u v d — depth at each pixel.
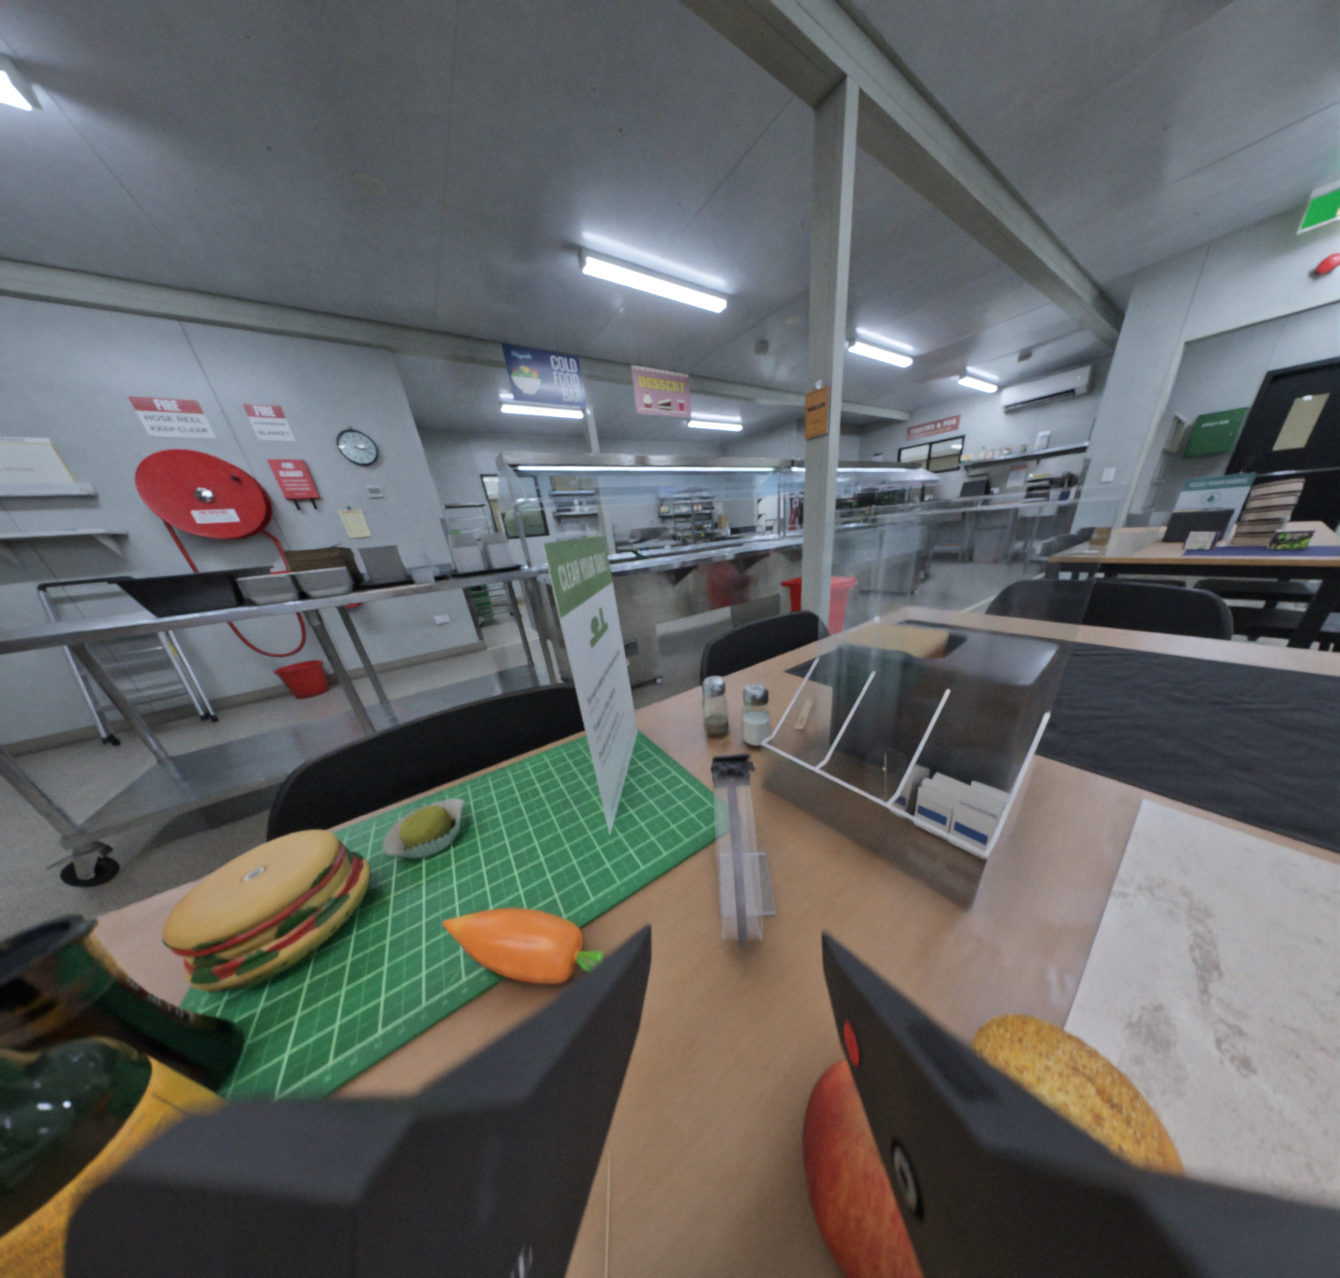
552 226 2.093
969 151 1.866
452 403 4.513
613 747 0.432
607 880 0.340
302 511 2.893
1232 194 2.336
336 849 0.317
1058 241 2.616
